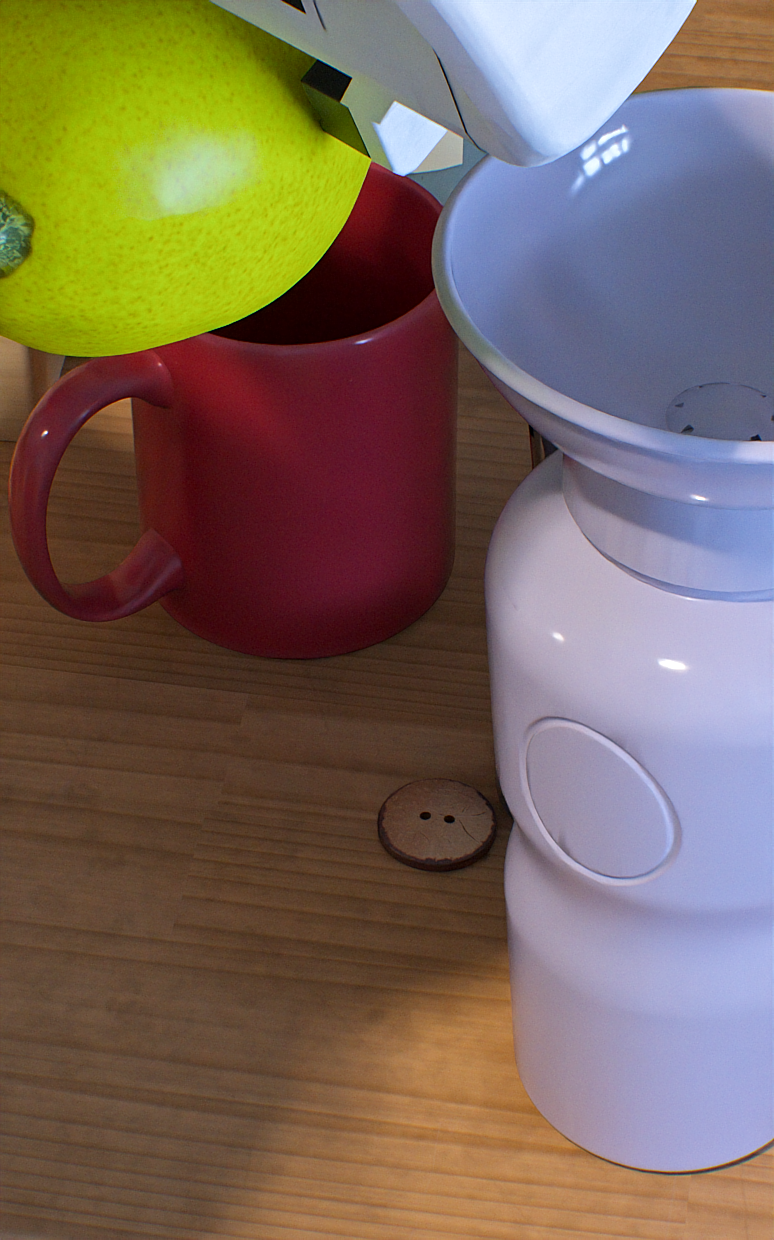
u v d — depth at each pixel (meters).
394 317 0.782
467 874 0.716
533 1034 0.642
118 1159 0.655
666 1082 0.625
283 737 0.749
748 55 0.972
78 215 0.441
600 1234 0.641
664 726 0.548
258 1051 0.677
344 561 0.748
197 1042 0.679
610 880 0.585
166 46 0.442
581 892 0.596
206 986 0.691
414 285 0.769
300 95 0.458
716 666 0.545
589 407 0.498
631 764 0.558
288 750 0.746
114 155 0.439
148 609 0.782
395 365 0.716
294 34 0.405
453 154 0.862
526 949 0.625
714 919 0.588
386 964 0.696
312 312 0.792
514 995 0.648
